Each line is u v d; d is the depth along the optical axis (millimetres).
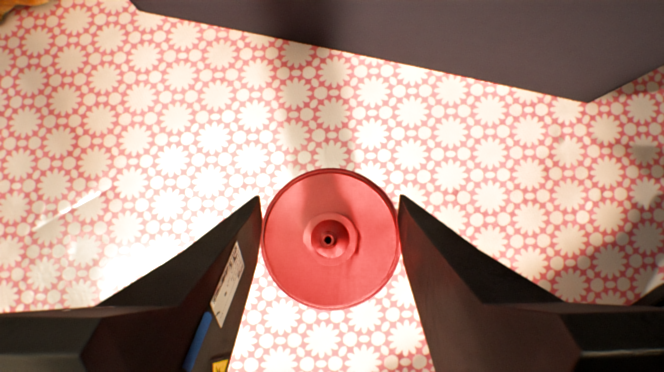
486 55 269
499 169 301
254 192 300
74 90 310
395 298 290
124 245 295
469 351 79
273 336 287
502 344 66
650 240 294
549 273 291
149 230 297
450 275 86
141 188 300
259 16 284
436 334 97
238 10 281
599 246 294
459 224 296
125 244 295
